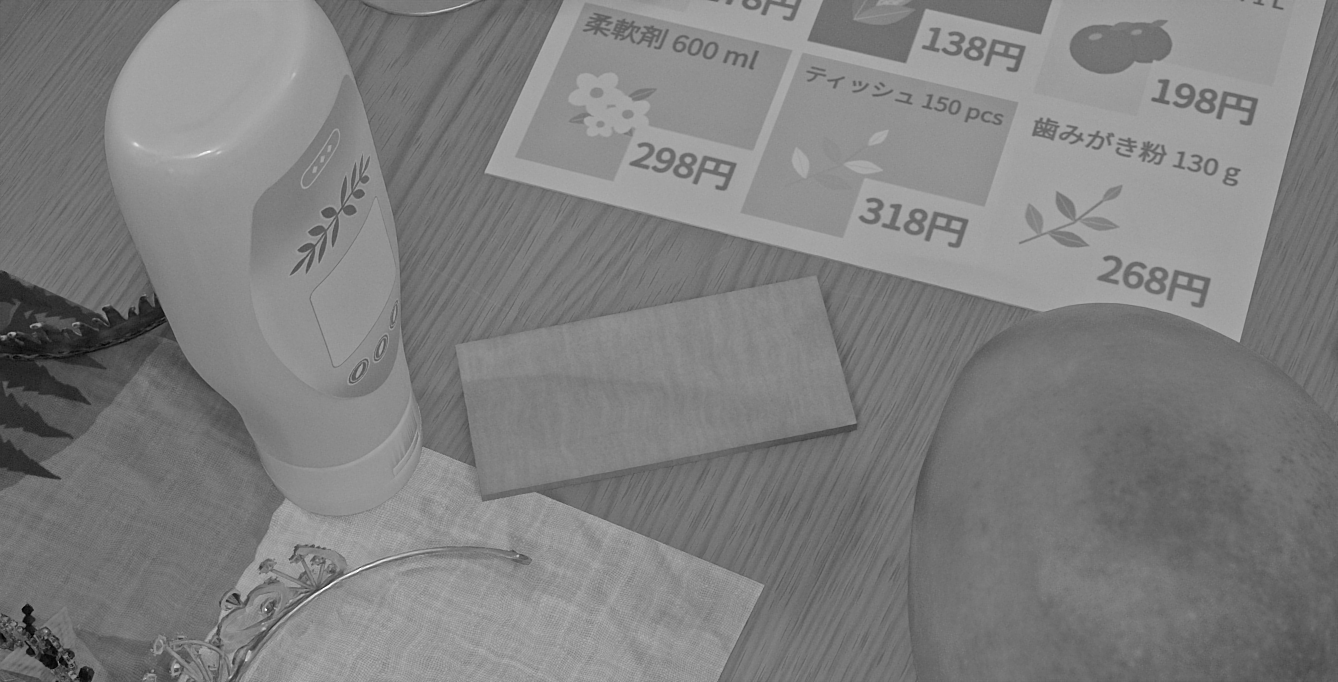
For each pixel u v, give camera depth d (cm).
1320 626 60.5
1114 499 61.2
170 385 77.8
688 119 82.4
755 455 75.4
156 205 59.0
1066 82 82.4
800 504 74.4
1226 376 63.9
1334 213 79.1
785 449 75.5
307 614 73.2
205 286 61.6
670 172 81.3
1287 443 62.6
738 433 75.4
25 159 83.2
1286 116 81.2
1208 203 79.5
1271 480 61.5
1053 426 63.2
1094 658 60.1
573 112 82.9
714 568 73.3
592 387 76.6
